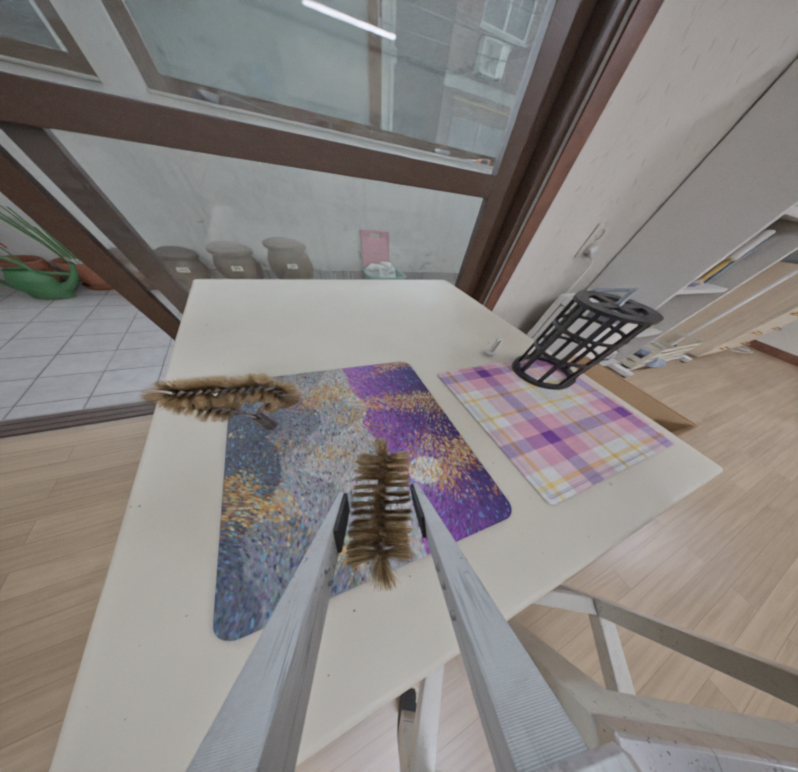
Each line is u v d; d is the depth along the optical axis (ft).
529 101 1.474
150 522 0.546
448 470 0.738
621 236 2.706
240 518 0.568
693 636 1.055
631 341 4.283
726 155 2.048
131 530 0.531
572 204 2.131
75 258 4.101
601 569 2.209
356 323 1.344
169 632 0.431
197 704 0.381
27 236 3.931
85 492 2.096
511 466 0.790
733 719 0.485
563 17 1.229
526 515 0.677
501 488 0.727
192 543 0.529
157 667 0.402
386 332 1.317
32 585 1.651
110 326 3.786
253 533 0.550
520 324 3.684
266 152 1.299
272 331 1.173
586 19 1.315
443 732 1.443
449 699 1.537
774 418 4.470
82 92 0.984
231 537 0.539
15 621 1.528
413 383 1.018
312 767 1.303
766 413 4.559
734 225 2.130
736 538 2.615
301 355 1.067
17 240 3.933
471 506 0.665
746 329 4.874
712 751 0.382
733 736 0.432
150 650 0.414
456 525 0.623
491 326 1.558
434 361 1.175
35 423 2.460
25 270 3.834
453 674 1.617
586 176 1.946
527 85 1.409
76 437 2.435
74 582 1.689
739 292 4.796
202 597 0.469
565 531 0.659
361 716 0.396
